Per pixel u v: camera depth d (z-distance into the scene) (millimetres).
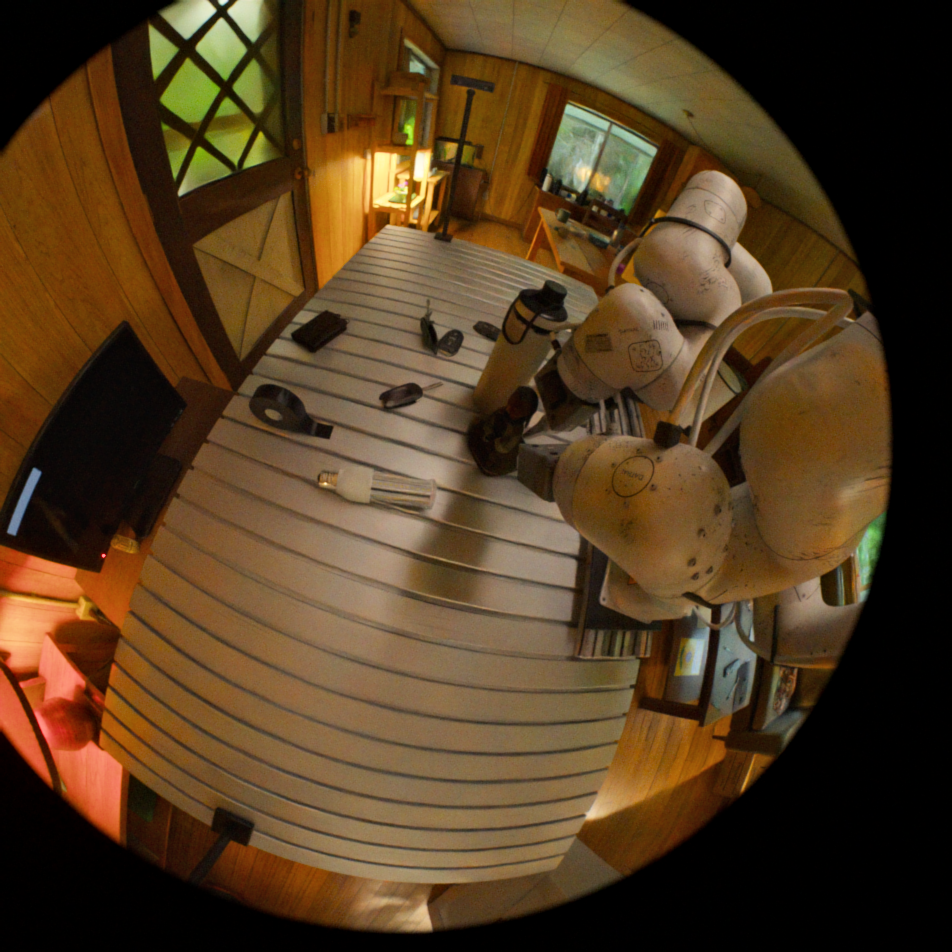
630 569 106
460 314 623
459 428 467
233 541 346
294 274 1377
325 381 492
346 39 498
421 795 188
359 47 598
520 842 120
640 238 190
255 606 308
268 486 391
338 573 354
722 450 1504
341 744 227
